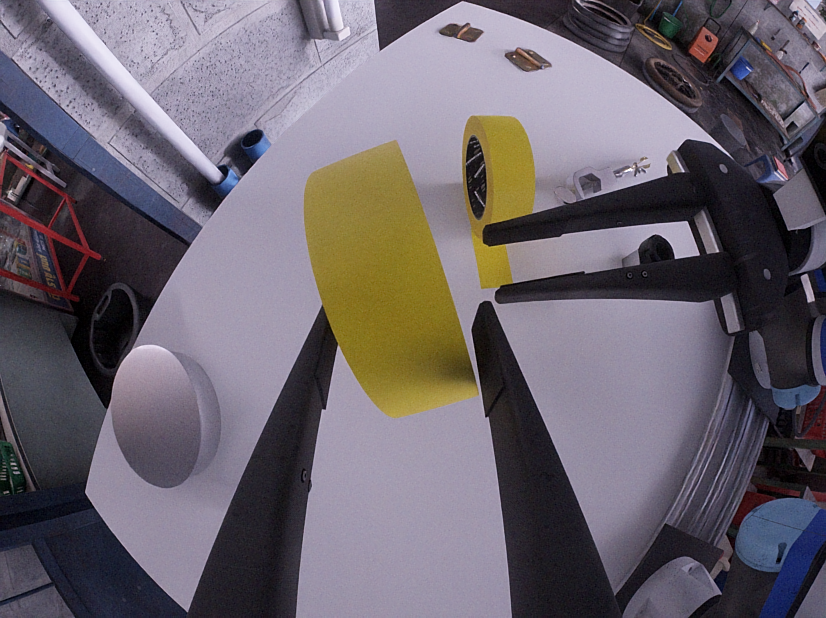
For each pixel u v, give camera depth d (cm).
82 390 81.8
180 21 21.0
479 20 41.5
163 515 25.5
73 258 128.9
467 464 27.1
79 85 14.9
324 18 37.8
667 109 37.1
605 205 11.9
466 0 168.7
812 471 43.9
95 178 27.0
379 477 27.0
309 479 7.1
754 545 8.6
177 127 30.7
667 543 21.4
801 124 115.4
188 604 22.5
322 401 8.7
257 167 34.4
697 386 27.6
